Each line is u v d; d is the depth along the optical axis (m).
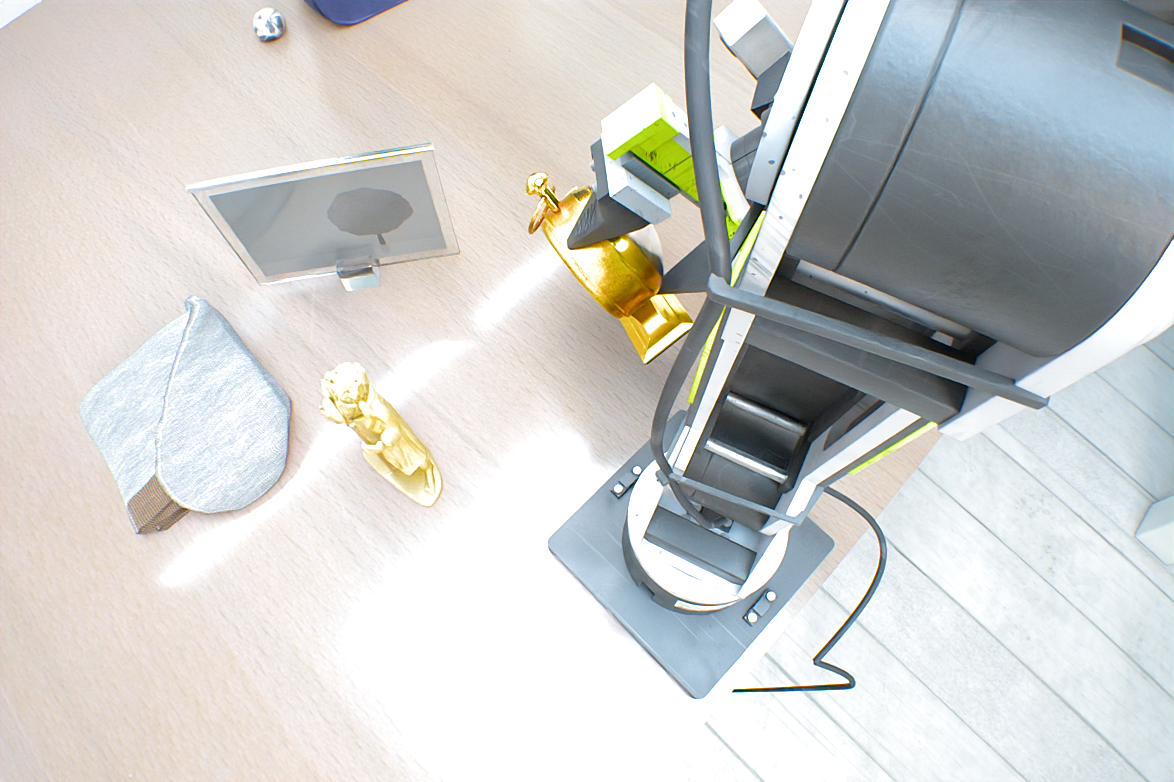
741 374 0.299
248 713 0.431
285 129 0.647
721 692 0.431
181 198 0.616
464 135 0.636
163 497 0.474
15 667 0.442
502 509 0.485
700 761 1.073
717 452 0.315
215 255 0.586
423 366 0.535
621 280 0.403
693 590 0.379
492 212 0.597
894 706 1.096
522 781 0.412
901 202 0.092
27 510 0.492
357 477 0.498
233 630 0.454
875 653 1.133
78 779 0.411
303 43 0.701
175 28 0.725
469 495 0.490
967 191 0.087
